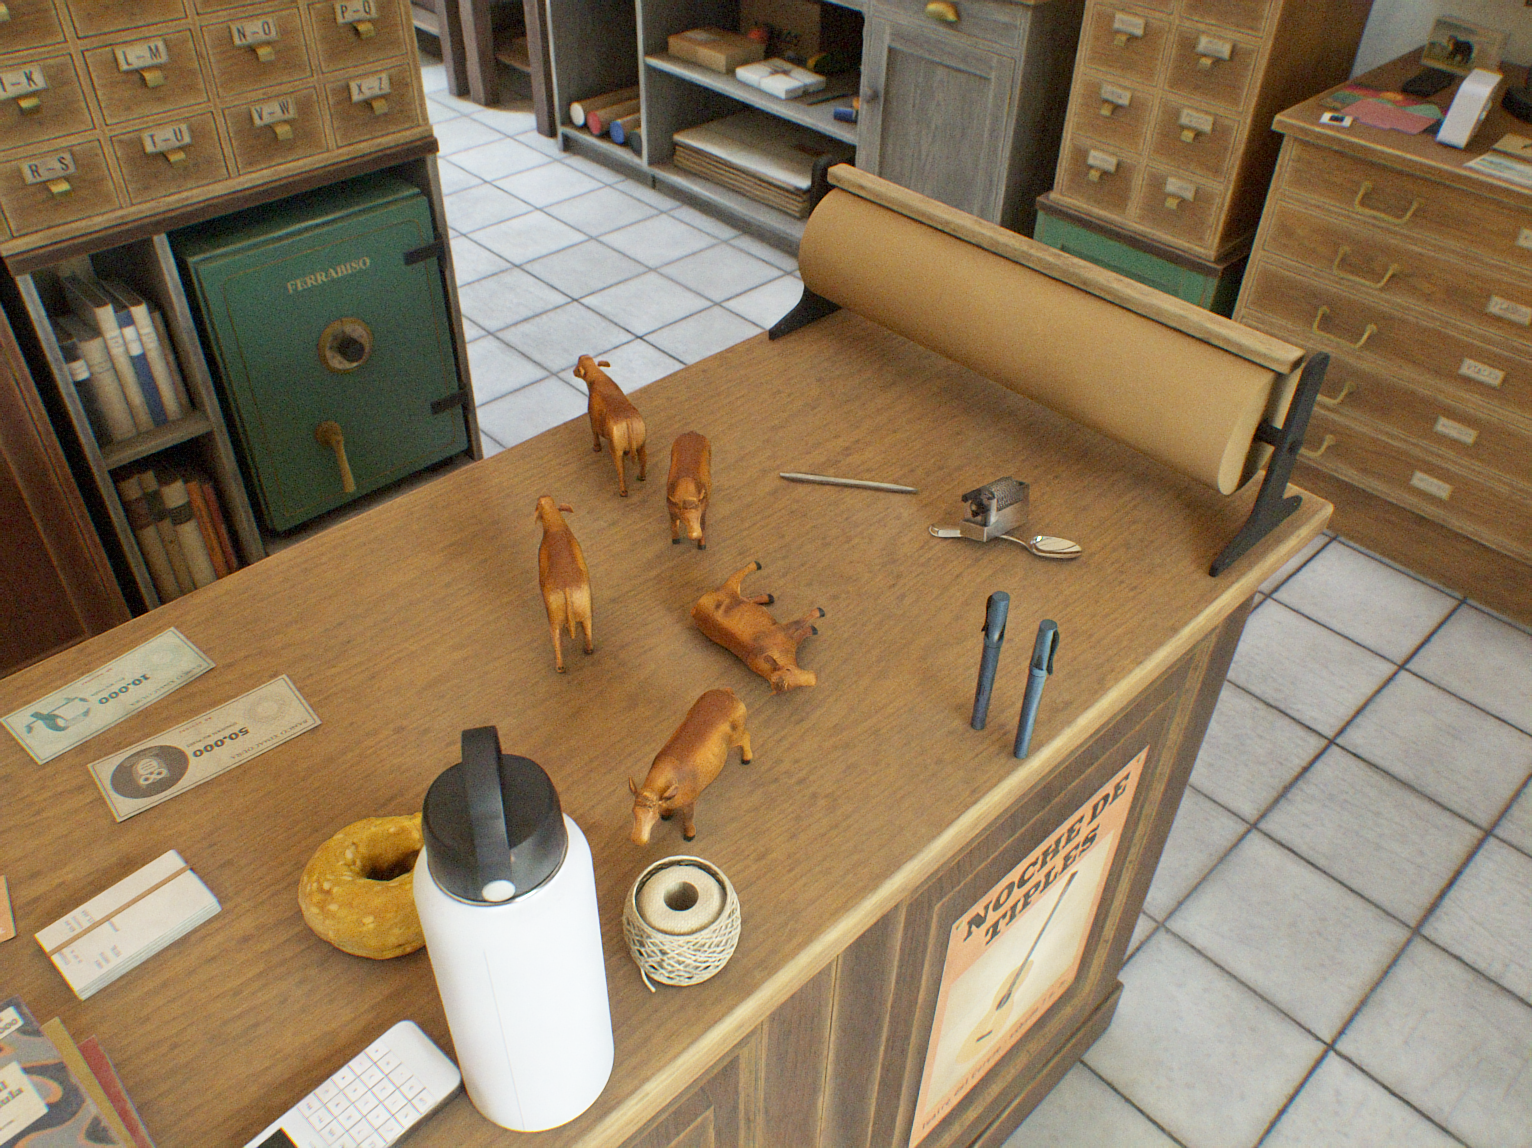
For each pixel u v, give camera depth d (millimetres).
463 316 3401
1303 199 2417
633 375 3180
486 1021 641
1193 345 1093
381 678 999
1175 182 2652
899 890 872
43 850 864
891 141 3208
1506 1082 1756
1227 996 1853
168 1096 731
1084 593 1094
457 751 941
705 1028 770
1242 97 2467
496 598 1075
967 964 1174
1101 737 1148
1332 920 1958
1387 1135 1695
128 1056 750
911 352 1411
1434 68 2594
